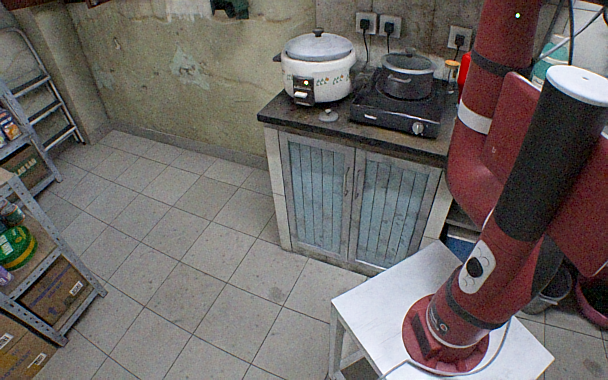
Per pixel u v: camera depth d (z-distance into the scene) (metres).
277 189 1.413
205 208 1.938
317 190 1.329
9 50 1.855
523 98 0.389
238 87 1.814
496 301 0.487
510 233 0.407
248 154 2.133
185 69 1.876
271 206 1.939
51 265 1.218
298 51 1.049
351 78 1.126
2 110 1.696
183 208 1.941
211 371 1.248
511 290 0.469
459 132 0.564
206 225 1.842
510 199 0.391
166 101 2.130
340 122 1.091
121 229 1.822
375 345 0.692
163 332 1.369
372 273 1.545
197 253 1.700
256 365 1.274
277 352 1.317
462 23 1.143
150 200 1.998
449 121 1.092
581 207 0.333
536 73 1.025
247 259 1.672
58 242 1.184
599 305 1.276
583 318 1.305
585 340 1.227
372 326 0.726
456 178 0.588
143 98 2.209
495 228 0.430
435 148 0.981
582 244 0.339
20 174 1.865
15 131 1.780
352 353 1.307
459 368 0.622
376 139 1.020
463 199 0.578
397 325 0.724
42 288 1.172
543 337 1.266
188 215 1.899
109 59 2.086
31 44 1.953
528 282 0.456
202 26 1.629
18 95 1.883
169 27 1.711
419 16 1.197
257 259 1.672
